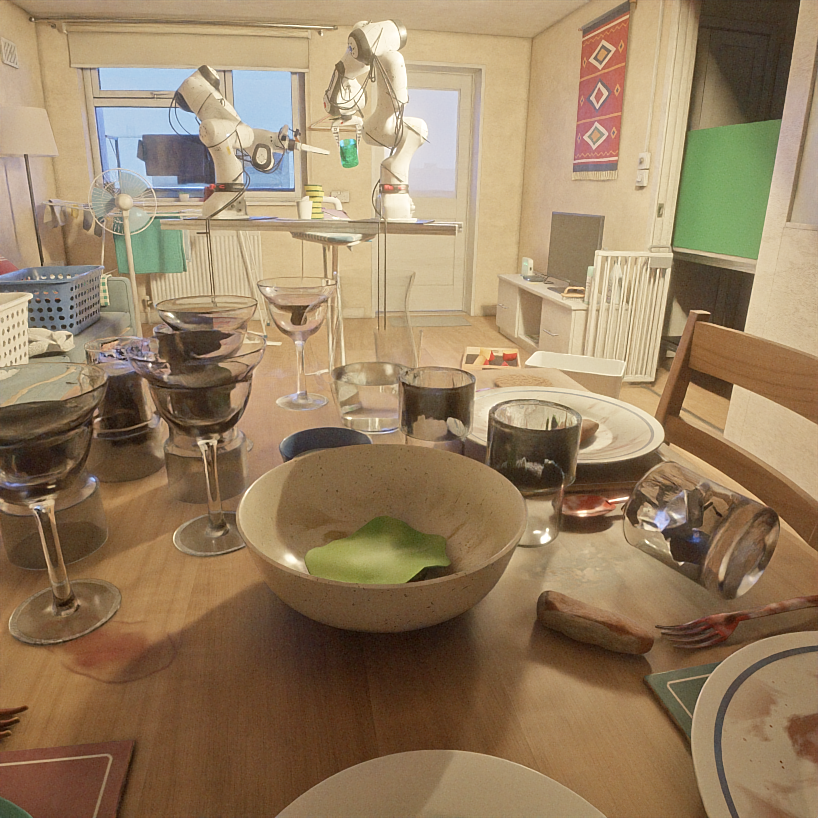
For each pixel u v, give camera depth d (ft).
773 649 1.224
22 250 12.922
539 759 1.077
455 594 1.223
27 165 11.782
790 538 1.803
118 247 13.578
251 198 16.198
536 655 1.332
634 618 1.453
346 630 1.402
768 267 7.596
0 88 11.929
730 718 1.066
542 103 15.201
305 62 14.849
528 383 3.223
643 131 10.783
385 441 2.483
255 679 1.250
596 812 0.914
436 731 1.135
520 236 17.269
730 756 0.991
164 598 1.495
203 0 12.704
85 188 14.979
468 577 1.207
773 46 11.582
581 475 2.174
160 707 1.170
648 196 10.763
